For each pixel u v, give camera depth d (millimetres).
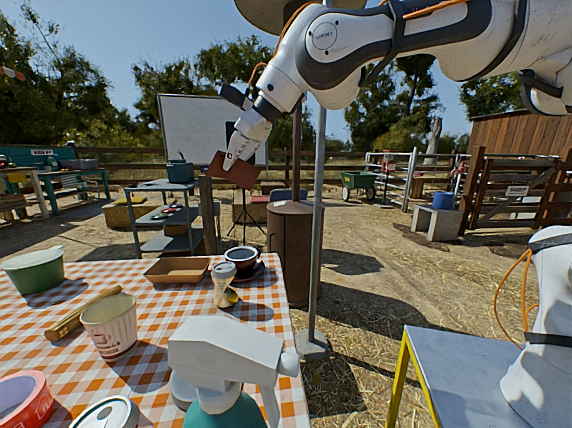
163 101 4919
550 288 420
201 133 5208
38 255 613
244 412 178
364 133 25424
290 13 1268
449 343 617
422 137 21181
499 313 1629
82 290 608
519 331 1464
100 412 240
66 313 522
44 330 472
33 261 580
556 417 405
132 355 418
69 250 2521
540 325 429
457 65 327
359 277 2073
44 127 13176
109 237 2916
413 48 294
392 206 4751
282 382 373
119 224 3241
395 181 6468
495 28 289
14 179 3107
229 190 6655
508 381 487
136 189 2029
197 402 190
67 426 309
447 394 485
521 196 3068
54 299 569
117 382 369
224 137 5310
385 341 1367
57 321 497
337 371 1170
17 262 573
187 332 158
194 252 2527
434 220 2905
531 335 442
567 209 3349
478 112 28584
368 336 1402
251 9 1400
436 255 2560
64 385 363
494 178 2952
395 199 5747
